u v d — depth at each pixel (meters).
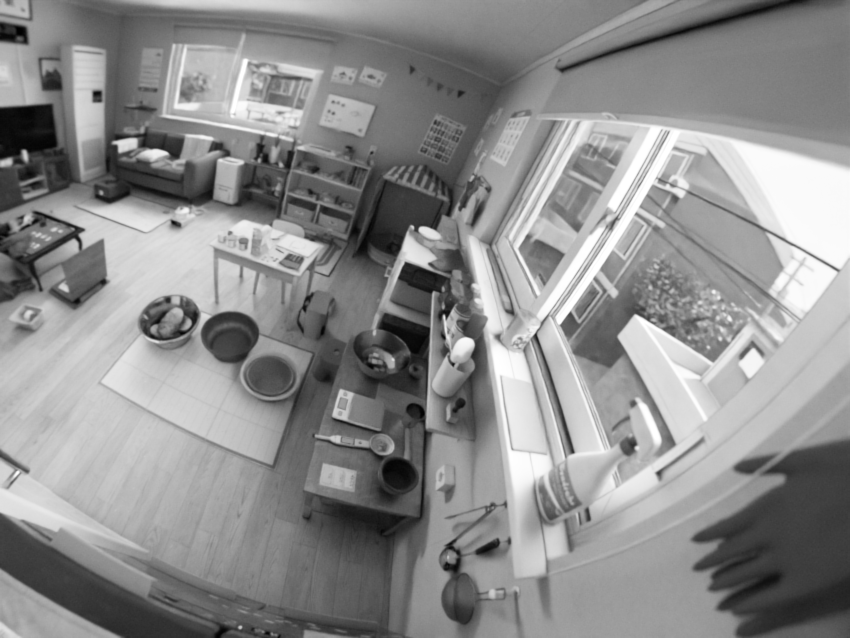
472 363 0.908
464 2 0.964
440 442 1.105
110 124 2.120
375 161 3.072
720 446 0.261
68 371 0.869
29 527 0.143
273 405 1.522
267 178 3.105
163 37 1.691
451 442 1.008
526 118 1.369
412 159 3.066
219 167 2.615
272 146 2.868
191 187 2.381
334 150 2.844
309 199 3.021
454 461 0.927
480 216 1.652
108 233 1.693
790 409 0.182
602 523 0.392
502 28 1.138
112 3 0.991
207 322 1.543
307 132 2.812
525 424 0.648
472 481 0.768
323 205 3.245
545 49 1.184
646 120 0.445
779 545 0.098
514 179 1.326
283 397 1.471
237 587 0.735
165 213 2.281
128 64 1.754
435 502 0.935
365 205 3.388
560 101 0.938
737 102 0.235
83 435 0.750
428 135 2.898
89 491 0.622
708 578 0.159
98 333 1.134
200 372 1.416
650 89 0.441
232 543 0.873
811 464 0.103
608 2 0.528
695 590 0.163
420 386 1.500
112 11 1.177
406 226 3.530
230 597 0.508
